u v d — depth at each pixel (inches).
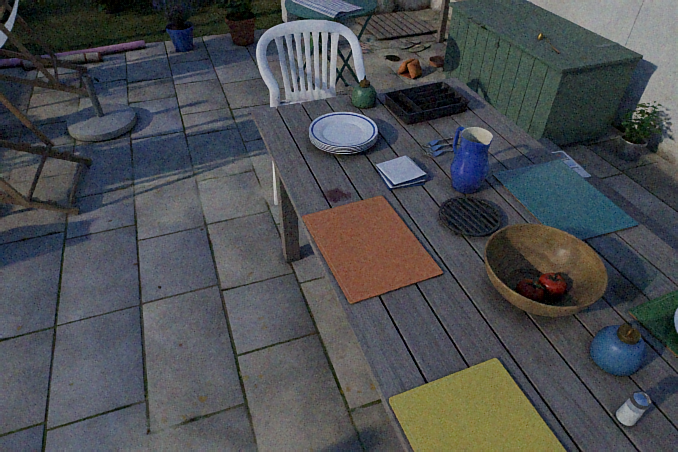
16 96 142.37
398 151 66.58
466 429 36.77
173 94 143.24
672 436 36.59
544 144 89.12
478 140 57.46
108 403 69.46
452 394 38.95
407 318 45.00
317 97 106.83
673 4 106.64
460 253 51.48
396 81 149.77
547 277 45.80
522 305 42.07
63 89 137.48
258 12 199.36
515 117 121.19
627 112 123.67
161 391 70.87
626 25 118.54
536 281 48.04
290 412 68.41
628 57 106.39
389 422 67.29
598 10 125.14
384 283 47.96
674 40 108.18
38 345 76.91
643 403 35.14
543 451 35.51
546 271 48.33
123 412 68.43
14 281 87.23
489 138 55.95
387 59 162.60
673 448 35.91
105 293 85.07
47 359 74.97
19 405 69.25
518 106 119.20
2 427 66.81
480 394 38.94
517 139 68.92
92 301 83.70
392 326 44.31
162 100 140.35
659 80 113.61
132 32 182.09
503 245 48.66
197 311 82.03
